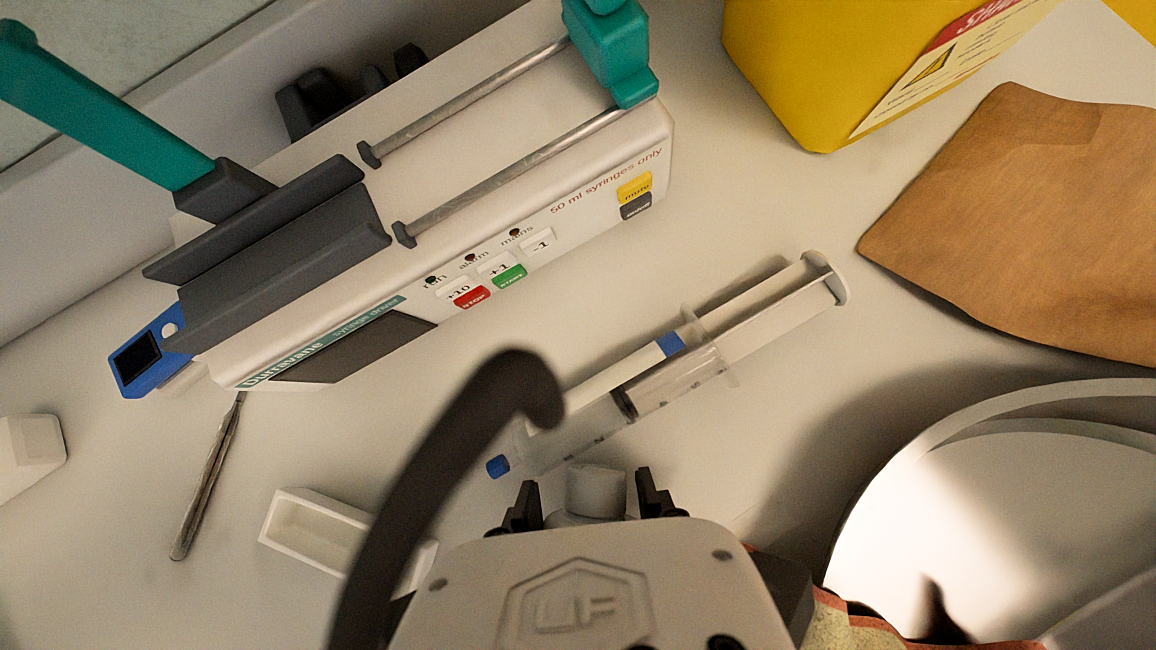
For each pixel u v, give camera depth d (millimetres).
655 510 181
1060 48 247
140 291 329
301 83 256
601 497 205
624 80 188
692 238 263
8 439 287
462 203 202
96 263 313
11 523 308
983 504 209
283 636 258
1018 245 216
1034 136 227
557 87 213
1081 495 203
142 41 231
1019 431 212
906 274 229
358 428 276
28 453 290
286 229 221
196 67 238
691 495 234
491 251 220
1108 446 205
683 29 292
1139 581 192
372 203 217
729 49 274
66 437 314
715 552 128
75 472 307
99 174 260
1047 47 248
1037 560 201
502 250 224
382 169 221
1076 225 215
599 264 270
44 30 210
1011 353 222
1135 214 219
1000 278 216
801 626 132
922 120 253
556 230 233
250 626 263
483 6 278
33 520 305
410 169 218
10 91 144
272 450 283
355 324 221
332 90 265
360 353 252
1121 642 177
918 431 222
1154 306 199
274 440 285
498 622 110
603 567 125
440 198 212
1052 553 200
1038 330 206
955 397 222
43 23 207
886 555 211
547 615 111
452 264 213
